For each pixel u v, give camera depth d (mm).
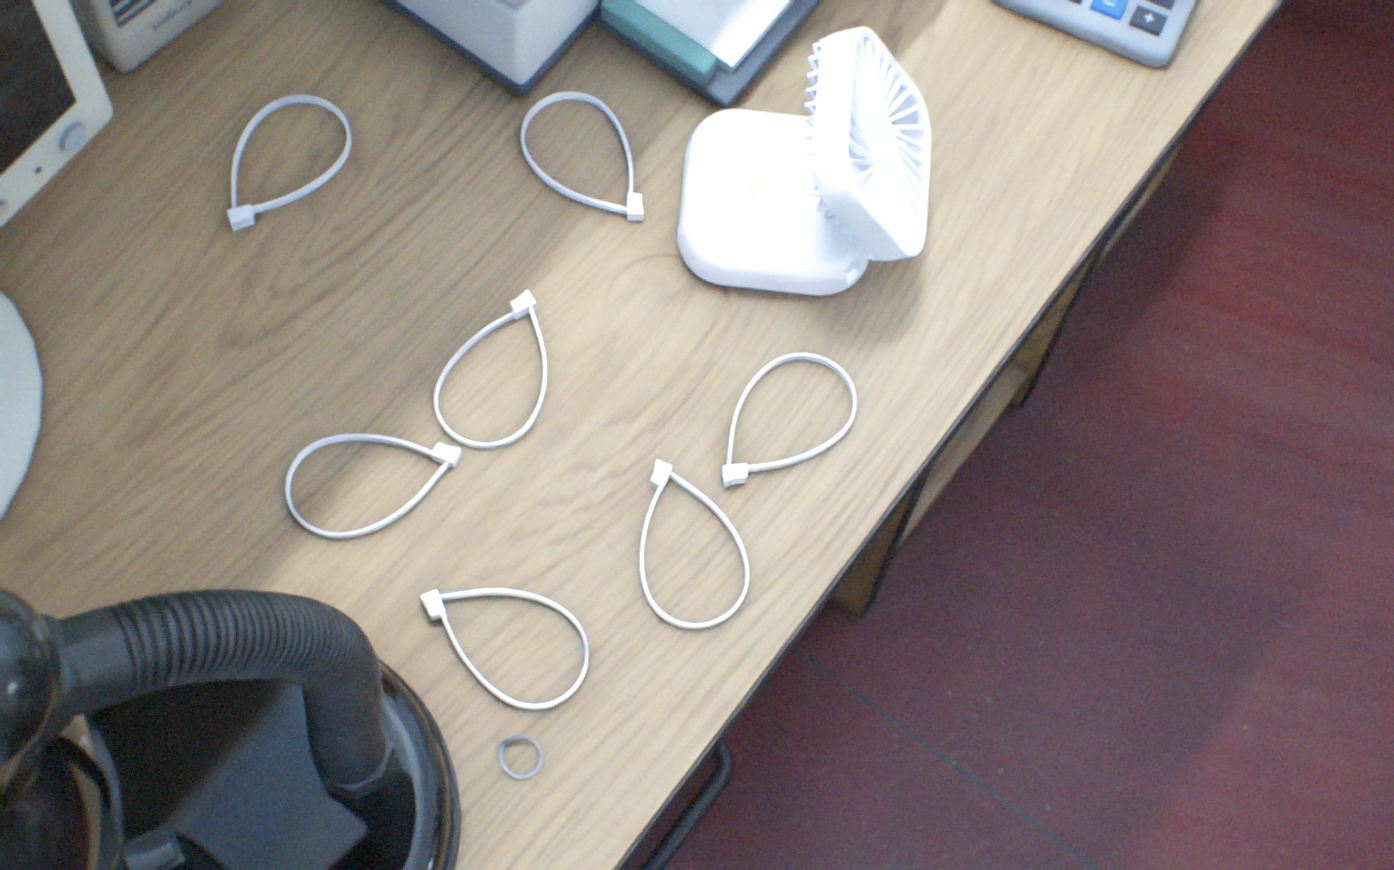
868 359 993
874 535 966
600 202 1011
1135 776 1681
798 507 962
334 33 1046
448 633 929
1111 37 1054
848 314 1001
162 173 1012
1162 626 1730
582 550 949
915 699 1696
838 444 975
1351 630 1737
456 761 910
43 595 929
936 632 1719
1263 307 1847
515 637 932
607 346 989
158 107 1025
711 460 969
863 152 930
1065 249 1020
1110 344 1826
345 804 867
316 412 969
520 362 983
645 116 1037
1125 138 1045
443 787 878
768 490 965
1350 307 1851
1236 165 1900
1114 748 1689
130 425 962
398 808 867
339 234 1004
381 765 856
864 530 960
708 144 1005
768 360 990
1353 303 1852
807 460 971
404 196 1013
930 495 1680
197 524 945
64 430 959
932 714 1692
